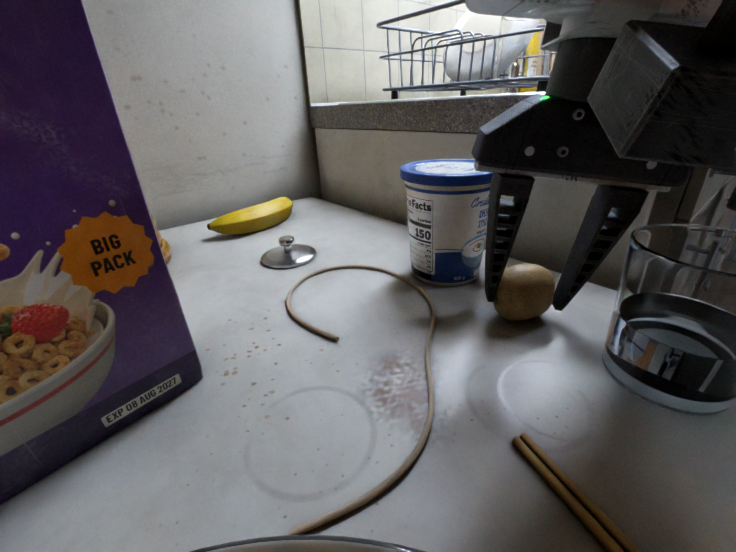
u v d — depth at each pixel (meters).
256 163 0.640
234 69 0.566
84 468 0.179
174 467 0.179
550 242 0.383
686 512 0.147
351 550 0.070
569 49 0.181
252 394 0.224
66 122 0.149
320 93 0.666
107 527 0.152
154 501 0.163
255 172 0.644
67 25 0.141
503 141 0.204
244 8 0.546
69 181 0.155
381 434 0.192
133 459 0.184
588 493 0.157
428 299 0.316
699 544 0.136
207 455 0.185
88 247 0.167
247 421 0.204
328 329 0.286
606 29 0.158
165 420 0.207
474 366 0.238
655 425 0.188
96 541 0.147
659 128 0.112
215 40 0.535
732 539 0.136
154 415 0.211
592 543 0.139
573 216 0.355
